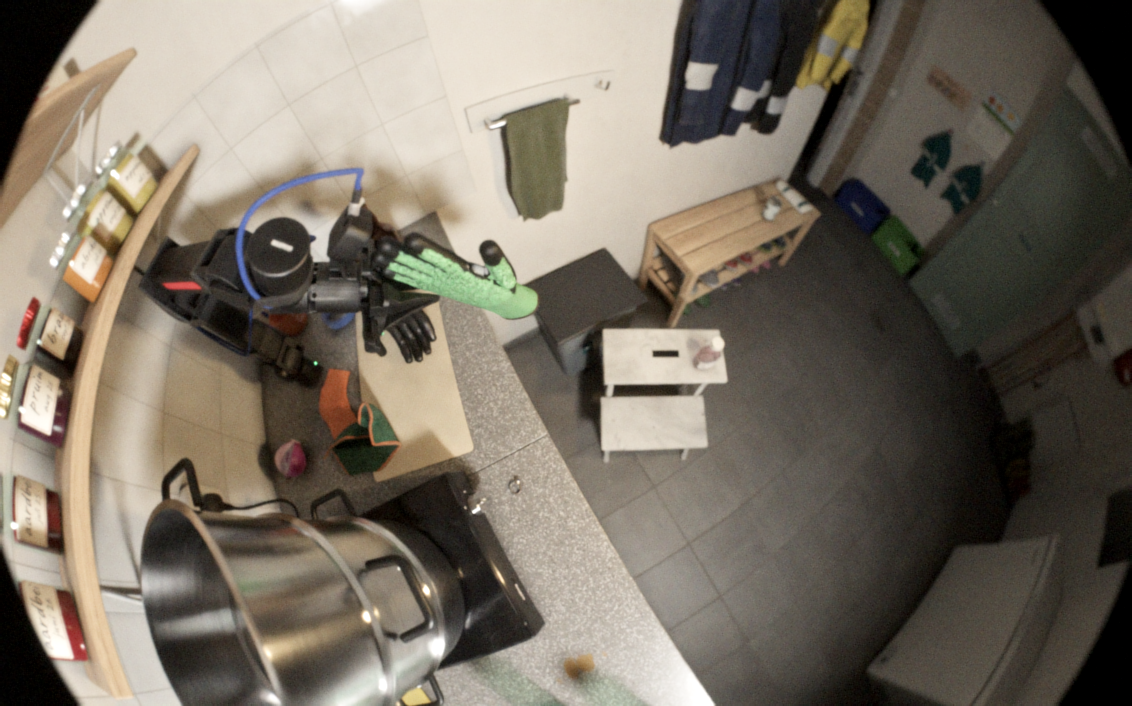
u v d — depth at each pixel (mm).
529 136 665
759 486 1317
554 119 652
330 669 132
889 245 1728
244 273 190
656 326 1646
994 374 1231
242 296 227
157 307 323
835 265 1769
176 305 263
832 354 1533
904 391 1408
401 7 325
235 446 464
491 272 347
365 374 618
